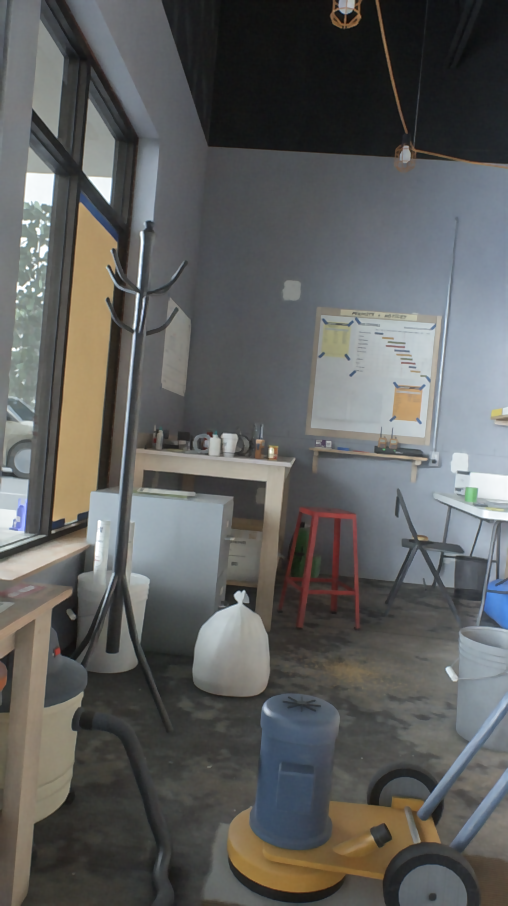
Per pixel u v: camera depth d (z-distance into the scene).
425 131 5.291
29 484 3.083
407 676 3.085
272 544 3.597
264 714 1.583
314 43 5.345
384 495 5.359
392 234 5.322
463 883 1.389
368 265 5.340
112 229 3.745
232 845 1.565
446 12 5.265
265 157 5.389
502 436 5.282
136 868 1.556
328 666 3.124
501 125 5.246
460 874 1.389
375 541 5.370
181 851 1.635
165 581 3.091
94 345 3.618
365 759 2.214
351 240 5.347
